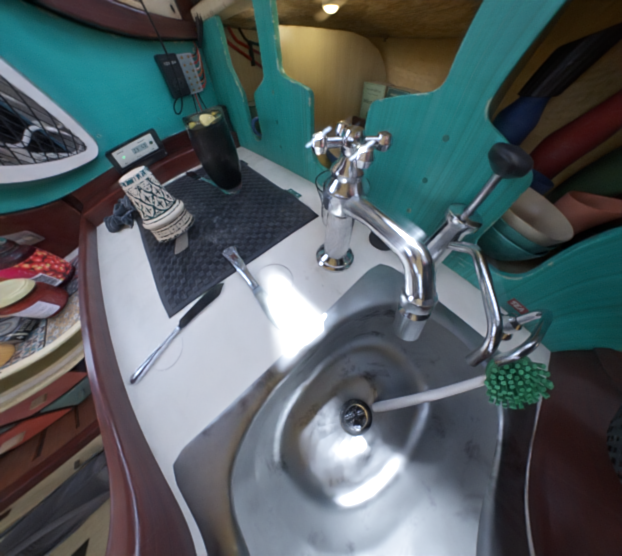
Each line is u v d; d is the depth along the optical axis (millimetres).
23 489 328
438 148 166
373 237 272
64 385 332
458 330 204
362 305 223
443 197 196
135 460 120
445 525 126
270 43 194
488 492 121
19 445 349
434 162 178
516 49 85
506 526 109
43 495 402
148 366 181
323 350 279
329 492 220
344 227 188
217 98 387
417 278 103
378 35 320
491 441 149
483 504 118
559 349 168
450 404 235
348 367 318
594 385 128
